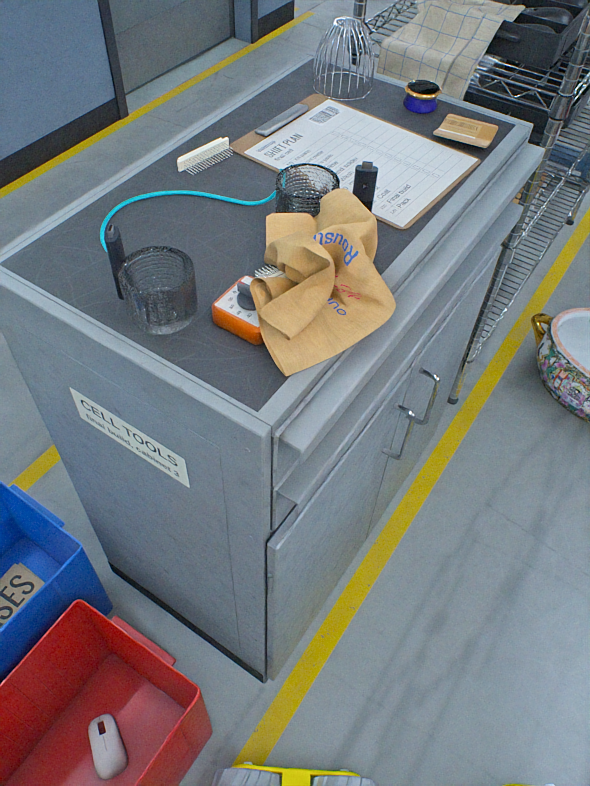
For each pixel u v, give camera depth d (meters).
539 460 1.724
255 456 0.668
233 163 0.936
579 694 1.352
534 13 1.275
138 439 0.829
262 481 0.699
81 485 1.149
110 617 1.424
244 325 0.694
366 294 0.727
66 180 2.480
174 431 0.746
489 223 0.923
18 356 0.891
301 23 3.478
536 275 2.208
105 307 0.739
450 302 0.957
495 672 1.375
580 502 1.646
